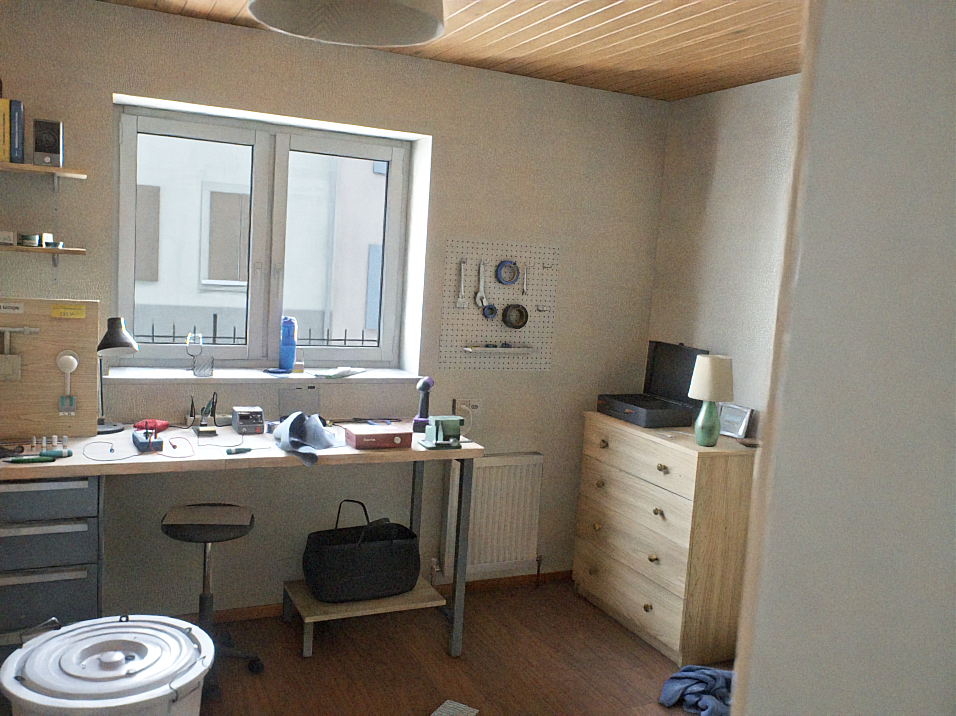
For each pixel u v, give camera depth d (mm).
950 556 596
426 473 3968
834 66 692
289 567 3742
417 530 3882
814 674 704
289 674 3232
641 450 3714
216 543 3588
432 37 1750
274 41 3416
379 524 3758
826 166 698
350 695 3109
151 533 3468
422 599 3594
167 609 3537
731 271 3863
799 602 720
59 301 3000
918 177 622
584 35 3154
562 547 4359
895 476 637
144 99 3283
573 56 3481
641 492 3712
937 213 608
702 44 3168
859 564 665
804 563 715
